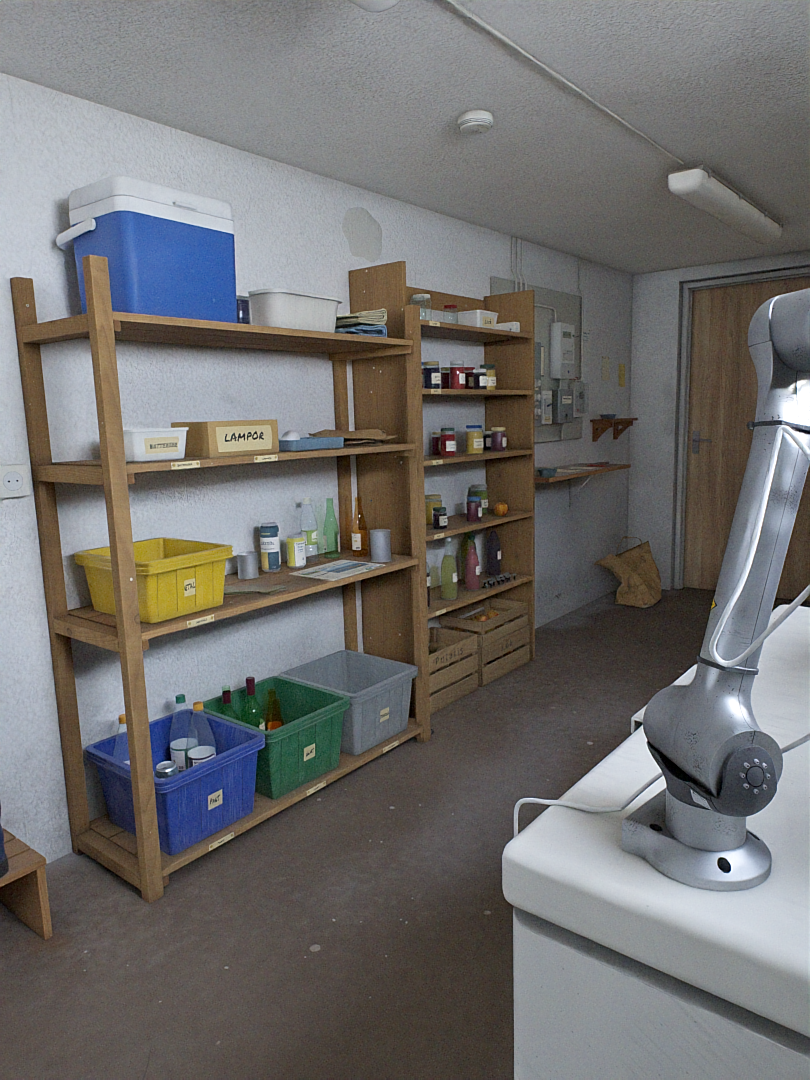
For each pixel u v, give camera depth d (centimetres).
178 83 197.9
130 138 217.5
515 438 364.7
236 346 247.0
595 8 166.9
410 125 230.9
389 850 216.8
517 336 341.4
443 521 314.1
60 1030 156.1
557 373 415.4
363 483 301.8
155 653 237.5
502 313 359.3
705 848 62.5
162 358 231.2
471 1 162.5
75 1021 158.3
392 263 277.0
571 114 226.0
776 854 65.5
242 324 204.6
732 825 62.1
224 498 253.7
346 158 258.7
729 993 56.2
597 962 63.1
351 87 203.1
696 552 511.9
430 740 288.9
